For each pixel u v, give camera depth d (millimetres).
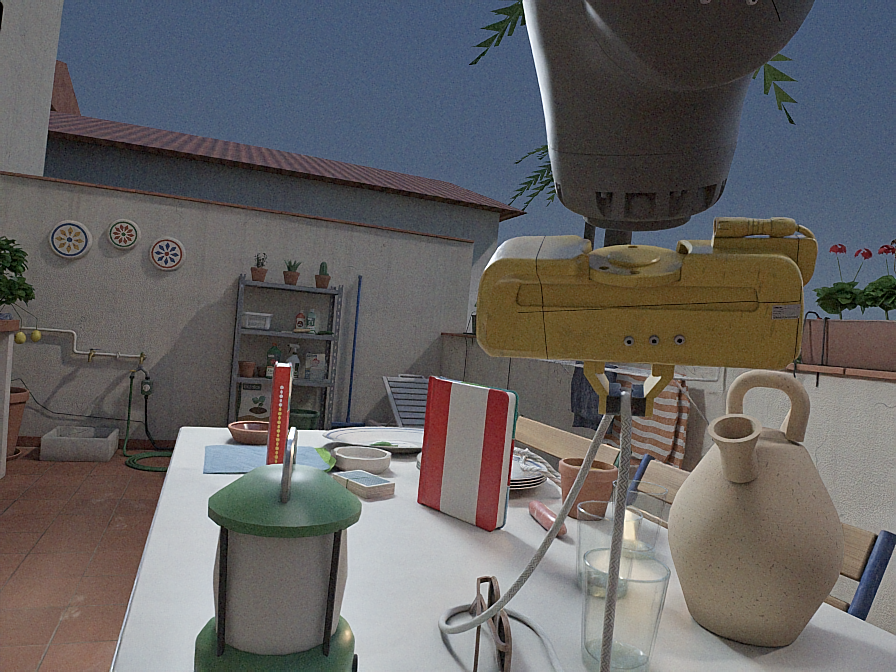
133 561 2259
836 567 527
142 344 4047
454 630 497
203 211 4154
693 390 2313
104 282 3939
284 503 362
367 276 4624
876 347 1679
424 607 580
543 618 578
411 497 966
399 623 543
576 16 253
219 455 1114
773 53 239
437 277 4843
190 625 501
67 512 2701
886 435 1612
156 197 4034
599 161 296
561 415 3173
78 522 2594
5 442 3103
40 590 1938
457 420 880
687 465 2310
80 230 3845
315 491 378
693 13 219
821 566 516
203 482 936
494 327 385
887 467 1602
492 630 476
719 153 291
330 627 372
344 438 1330
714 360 357
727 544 536
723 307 344
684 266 337
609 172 296
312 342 4489
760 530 524
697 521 565
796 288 326
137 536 2514
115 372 3990
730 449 533
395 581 635
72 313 3874
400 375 4496
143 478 3384
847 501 1700
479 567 696
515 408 836
